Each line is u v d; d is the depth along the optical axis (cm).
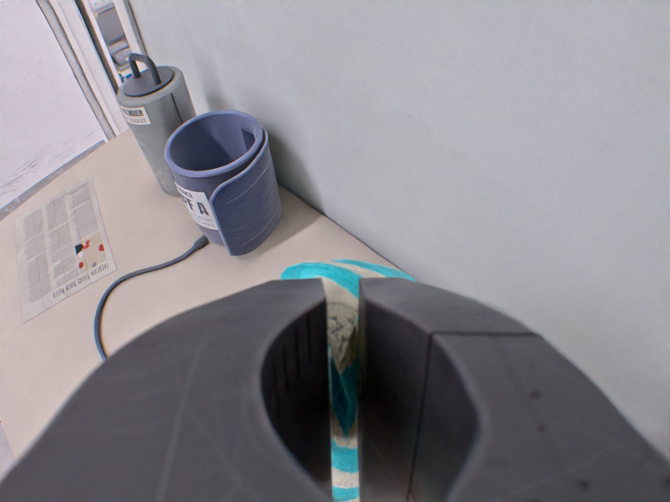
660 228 20.0
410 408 6.3
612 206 22.1
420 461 5.9
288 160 50.9
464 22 21.7
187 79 56.8
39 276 48.0
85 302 45.7
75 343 42.2
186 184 40.8
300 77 37.4
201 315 6.4
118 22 159.3
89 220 54.0
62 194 57.8
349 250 49.9
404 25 25.0
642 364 27.4
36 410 36.8
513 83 22.2
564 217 25.8
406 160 34.7
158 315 44.7
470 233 34.8
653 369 26.7
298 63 36.0
